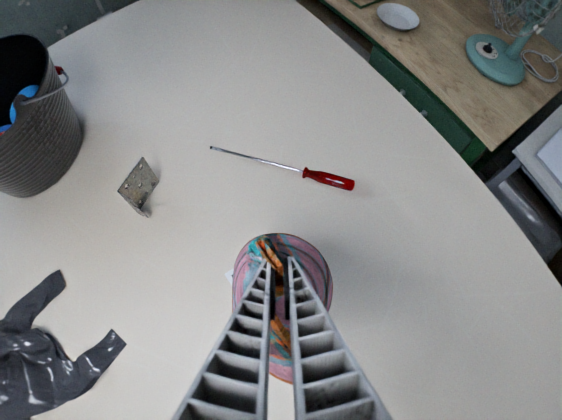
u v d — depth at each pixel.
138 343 0.544
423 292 0.574
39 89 0.494
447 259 0.598
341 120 0.724
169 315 0.565
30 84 0.672
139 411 0.497
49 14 1.258
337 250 0.609
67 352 0.533
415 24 0.862
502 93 0.794
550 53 0.879
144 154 0.695
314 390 0.077
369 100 0.747
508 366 0.511
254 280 0.135
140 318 0.562
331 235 0.620
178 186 0.664
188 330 0.554
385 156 0.687
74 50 0.848
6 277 0.586
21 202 0.655
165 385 0.516
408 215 0.634
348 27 1.776
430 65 0.826
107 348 0.536
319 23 0.859
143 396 0.508
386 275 0.589
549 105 1.048
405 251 0.606
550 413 0.469
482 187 0.657
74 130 0.661
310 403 0.078
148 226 0.631
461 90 0.792
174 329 0.555
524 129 1.215
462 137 0.844
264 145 0.699
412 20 0.884
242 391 0.078
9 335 0.493
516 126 0.750
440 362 0.524
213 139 0.707
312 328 0.108
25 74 0.646
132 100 0.758
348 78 0.774
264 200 0.650
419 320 0.555
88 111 0.750
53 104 0.553
